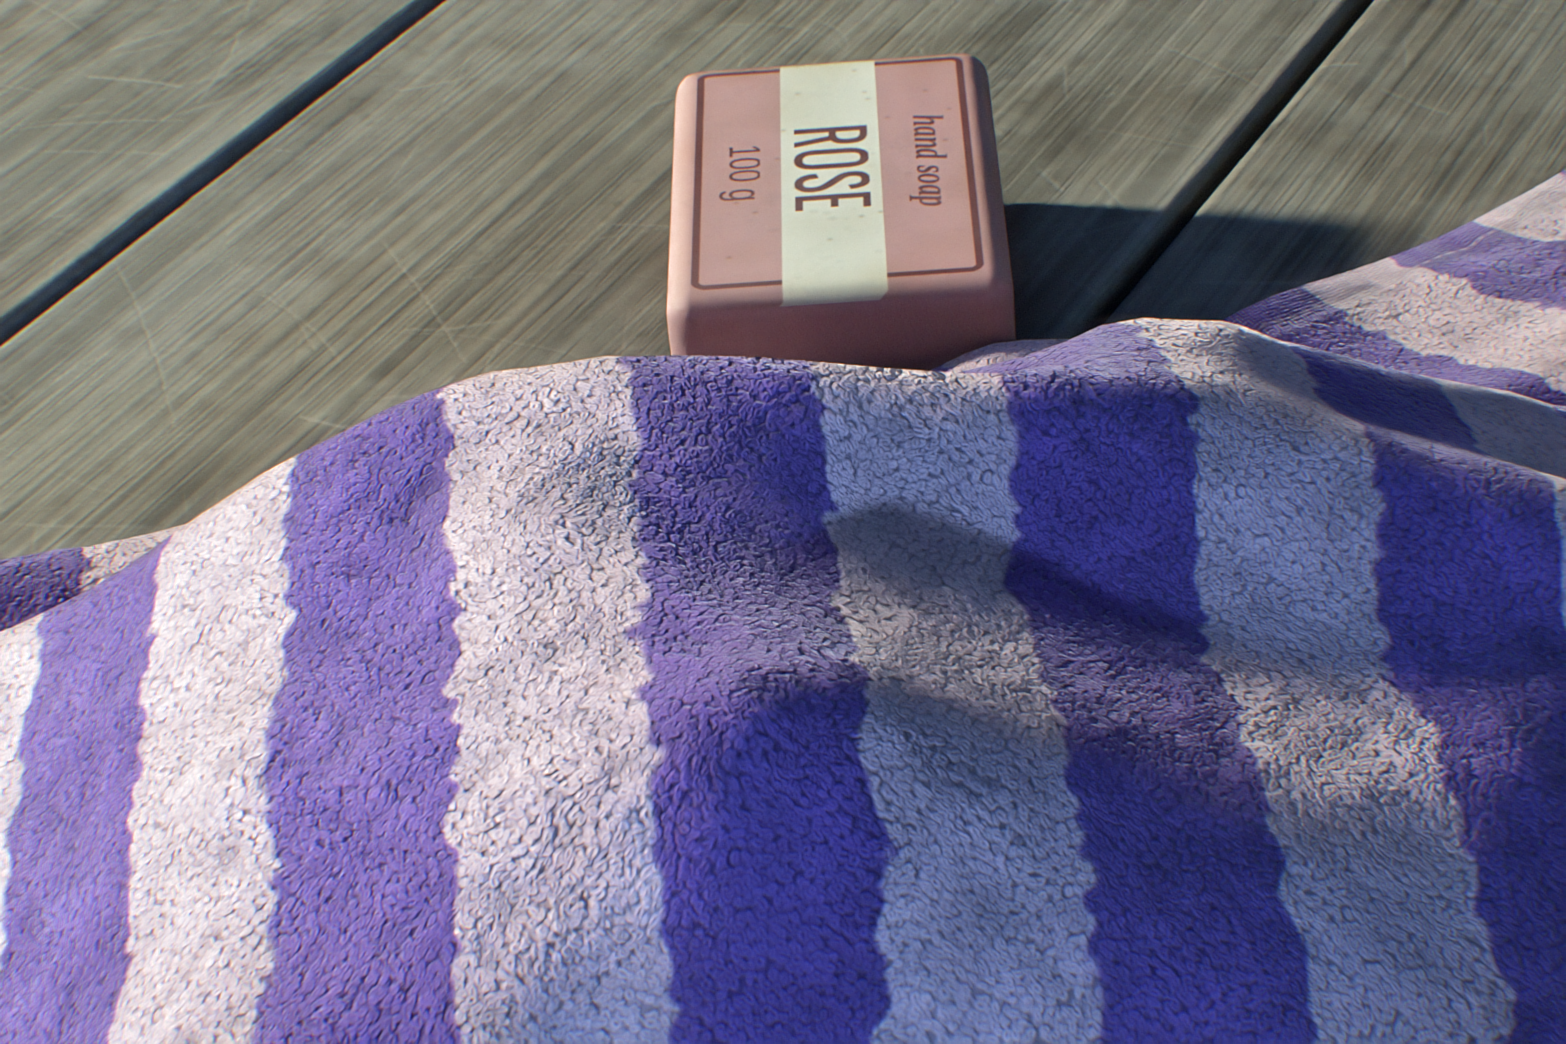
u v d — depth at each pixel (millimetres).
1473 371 524
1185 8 658
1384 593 418
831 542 404
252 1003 375
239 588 420
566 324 579
